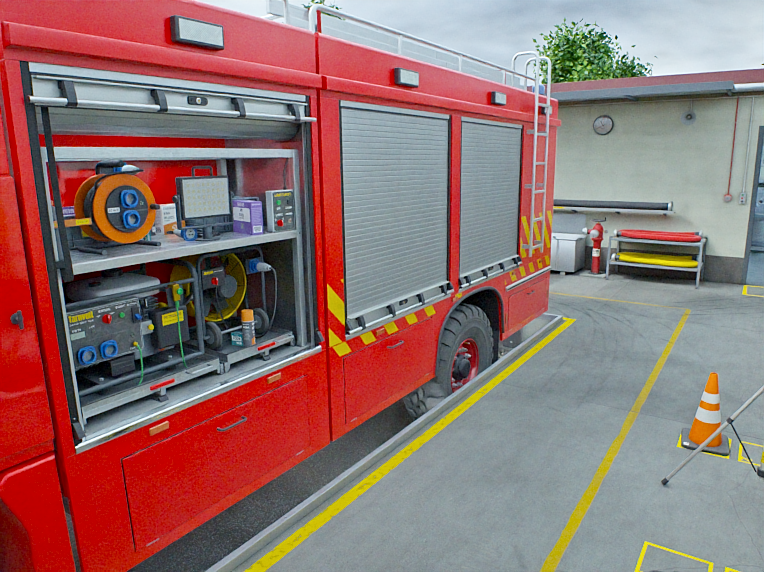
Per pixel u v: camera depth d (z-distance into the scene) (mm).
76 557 3342
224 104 2411
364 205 3345
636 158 8857
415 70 3601
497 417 4097
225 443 2617
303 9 3180
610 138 9023
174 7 2136
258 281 3327
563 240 9095
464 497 3114
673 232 8644
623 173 9014
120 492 2187
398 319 3782
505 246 5253
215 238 2608
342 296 3240
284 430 2951
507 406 4280
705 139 8252
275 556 2652
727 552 2606
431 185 3976
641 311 6923
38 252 1833
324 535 2805
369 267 3461
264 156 2710
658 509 2959
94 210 2157
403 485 3242
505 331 5460
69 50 1793
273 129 2773
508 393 4521
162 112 2172
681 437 3695
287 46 2654
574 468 3388
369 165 3340
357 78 3120
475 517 2934
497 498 3099
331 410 3281
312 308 3090
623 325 6342
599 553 2634
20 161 1753
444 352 4495
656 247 8942
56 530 1984
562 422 3998
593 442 3700
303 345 3111
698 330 6107
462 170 4347
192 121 2372
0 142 1715
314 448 3187
